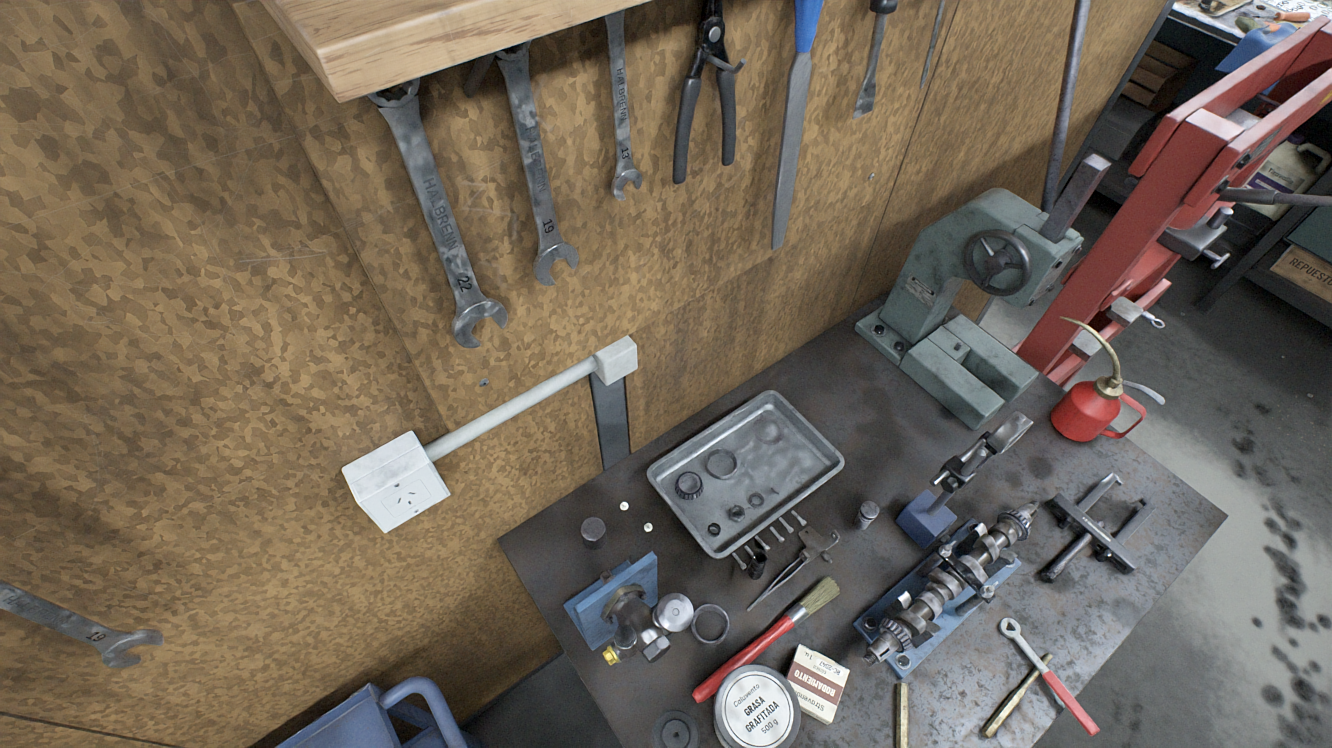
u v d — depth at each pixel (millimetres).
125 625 602
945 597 812
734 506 965
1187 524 964
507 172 480
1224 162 784
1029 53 947
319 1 247
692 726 802
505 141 461
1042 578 910
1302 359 2297
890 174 854
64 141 336
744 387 1114
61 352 405
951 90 880
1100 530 931
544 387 736
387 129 402
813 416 1079
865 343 1173
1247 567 1835
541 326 625
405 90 381
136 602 591
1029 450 1041
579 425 874
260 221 429
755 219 729
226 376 492
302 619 779
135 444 482
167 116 357
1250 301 2468
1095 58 1113
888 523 965
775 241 719
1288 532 1898
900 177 962
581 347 689
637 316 715
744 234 736
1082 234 2692
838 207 828
